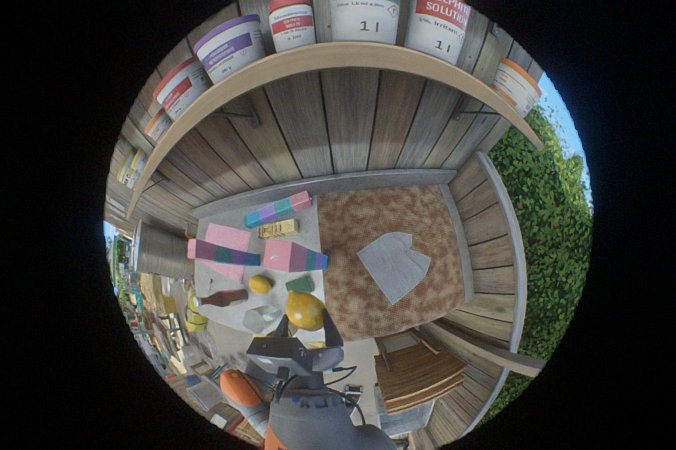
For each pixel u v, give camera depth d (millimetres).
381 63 56
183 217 542
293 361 80
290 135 325
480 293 412
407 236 530
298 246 233
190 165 262
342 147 405
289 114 262
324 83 204
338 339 154
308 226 551
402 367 506
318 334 408
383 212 567
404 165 522
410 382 348
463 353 375
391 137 380
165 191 270
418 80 191
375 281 477
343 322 426
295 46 65
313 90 215
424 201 583
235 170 384
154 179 171
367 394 736
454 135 348
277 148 357
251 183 478
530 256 409
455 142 380
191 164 261
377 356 699
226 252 317
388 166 523
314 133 337
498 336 208
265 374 285
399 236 528
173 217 486
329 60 53
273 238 535
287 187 508
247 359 843
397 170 520
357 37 65
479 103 195
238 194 498
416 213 564
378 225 549
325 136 354
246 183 474
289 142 347
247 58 61
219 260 279
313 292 466
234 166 365
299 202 531
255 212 520
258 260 490
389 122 325
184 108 60
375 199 587
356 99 253
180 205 420
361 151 432
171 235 562
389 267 493
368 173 514
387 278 479
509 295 238
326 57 50
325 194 597
